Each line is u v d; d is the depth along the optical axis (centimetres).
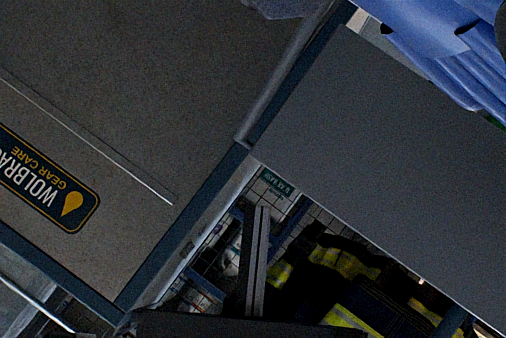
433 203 114.0
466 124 113.6
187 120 167.3
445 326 177.9
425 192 114.2
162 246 164.0
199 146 166.8
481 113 218.9
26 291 163.3
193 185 165.9
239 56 169.0
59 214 164.4
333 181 116.1
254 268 51.5
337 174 116.0
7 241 163.2
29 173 165.1
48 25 168.5
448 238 113.7
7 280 163.1
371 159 115.4
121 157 165.8
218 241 554.8
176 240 164.2
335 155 116.1
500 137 112.9
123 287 163.3
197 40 169.1
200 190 165.4
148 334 50.7
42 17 168.7
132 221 164.7
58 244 163.8
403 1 44.4
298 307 232.8
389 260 253.5
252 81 168.5
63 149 165.9
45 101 166.5
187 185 165.8
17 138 165.8
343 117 116.0
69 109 166.8
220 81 168.3
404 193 114.6
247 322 49.8
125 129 166.7
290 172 117.0
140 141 166.5
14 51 167.7
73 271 163.4
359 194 115.5
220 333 49.8
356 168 115.6
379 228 115.0
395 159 114.9
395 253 114.7
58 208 164.6
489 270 112.8
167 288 252.3
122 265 163.8
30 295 163.0
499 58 45.1
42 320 331.1
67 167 165.5
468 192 113.4
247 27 169.7
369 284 225.7
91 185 165.3
